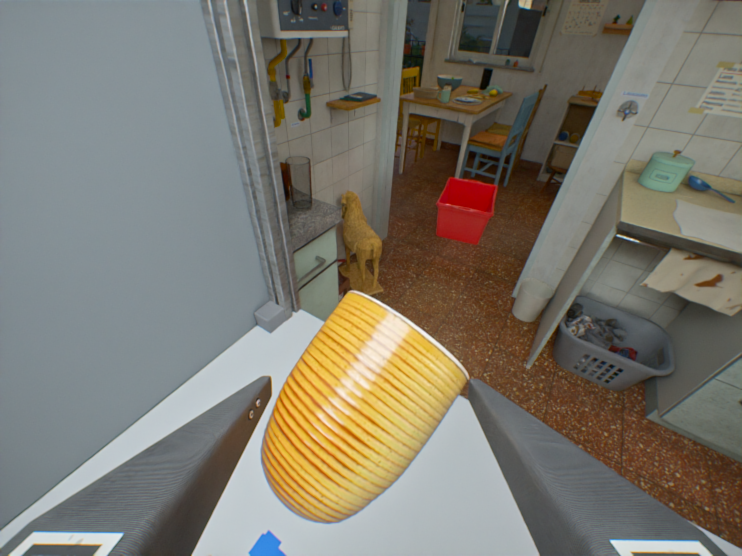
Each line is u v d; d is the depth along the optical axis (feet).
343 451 0.324
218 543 1.149
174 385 1.578
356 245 5.782
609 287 5.501
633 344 5.288
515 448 0.281
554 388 5.024
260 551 1.137
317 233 2.929
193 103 1.157
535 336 5.836
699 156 4.055
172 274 1.342
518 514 1.259
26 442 1.114
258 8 2.995
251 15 1.086
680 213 3.497
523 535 1.209
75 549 0.176
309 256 3.076
